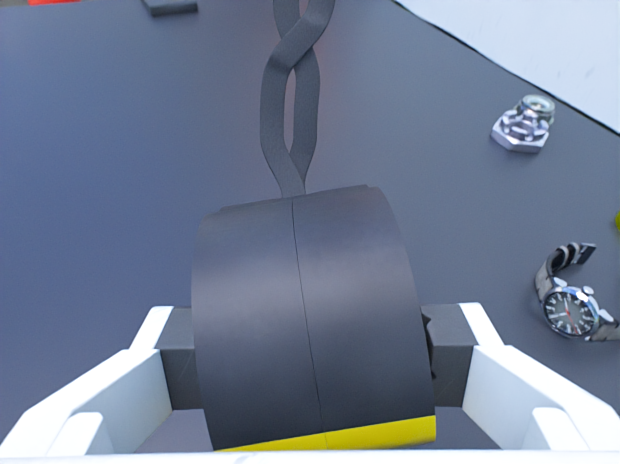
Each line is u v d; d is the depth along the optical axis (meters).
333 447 0.088
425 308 0.104
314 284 0.087
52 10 0.545
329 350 0.083
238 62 0.493
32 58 0.460
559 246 0.330
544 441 0.071
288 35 0.125
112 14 0.552
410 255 0.312
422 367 0.083
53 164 0.348
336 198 0.105
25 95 0.412
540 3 0.478
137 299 0.268
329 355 0.083
